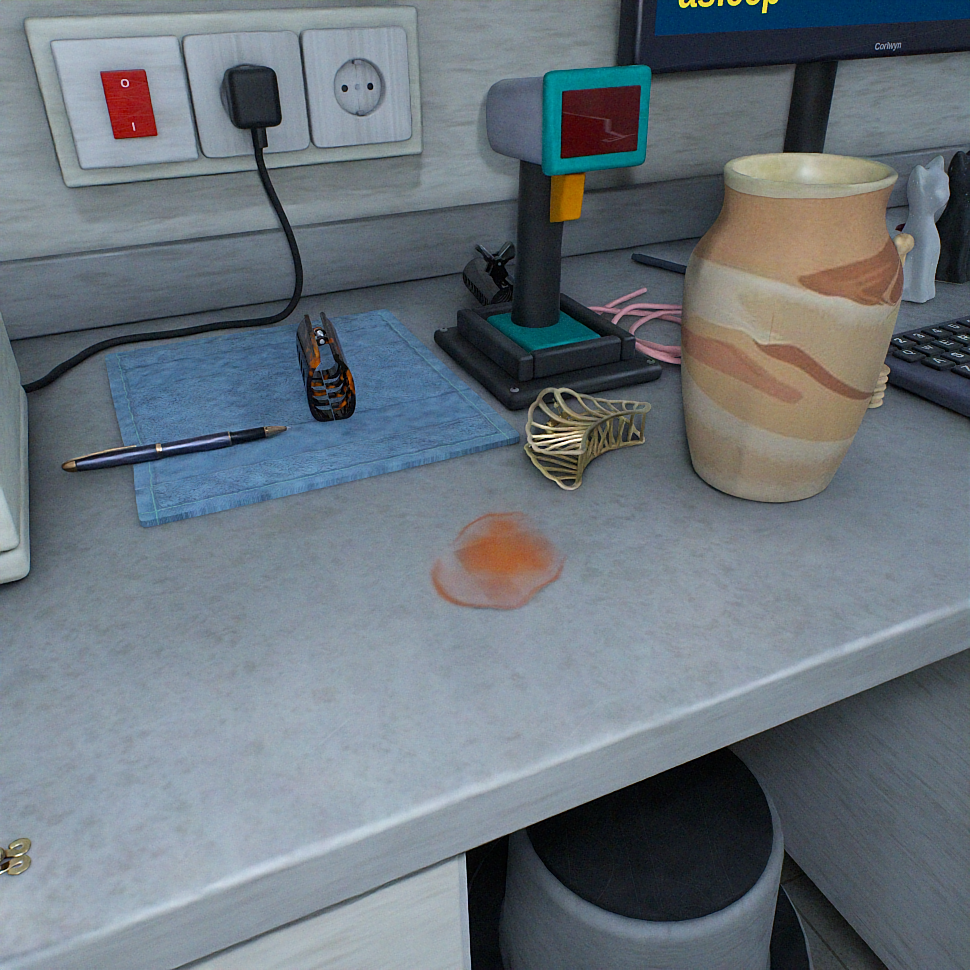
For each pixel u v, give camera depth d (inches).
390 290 31.40
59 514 18.78
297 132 27.03
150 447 20.23
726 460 18.42
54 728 13.47
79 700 13.98
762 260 16.13
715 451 18.51
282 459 20.38
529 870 34.12
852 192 15.40
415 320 28.71
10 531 15.88
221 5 26.31
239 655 14.84
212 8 26.25
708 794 36.26
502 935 40.08
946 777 36.58
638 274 32.58
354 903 13.64
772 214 15.95
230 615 15.76
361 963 14.43
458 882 14.55
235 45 25.25
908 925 40.81
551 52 31.16
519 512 18.57
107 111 24.68
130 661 14.75
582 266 33.54
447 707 13.73
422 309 29.62
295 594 16.26
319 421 22.06
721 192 36.19
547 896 33.30
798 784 46.10
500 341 23.81
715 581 16.41
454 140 31.15
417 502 18.98
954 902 37.80
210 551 17.50
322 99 26.89
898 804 39.56
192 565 17.10
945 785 36.73
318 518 18.49
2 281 26.69
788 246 15.95
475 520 18.26
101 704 13.90
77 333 28.13
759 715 14.56
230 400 23.21
